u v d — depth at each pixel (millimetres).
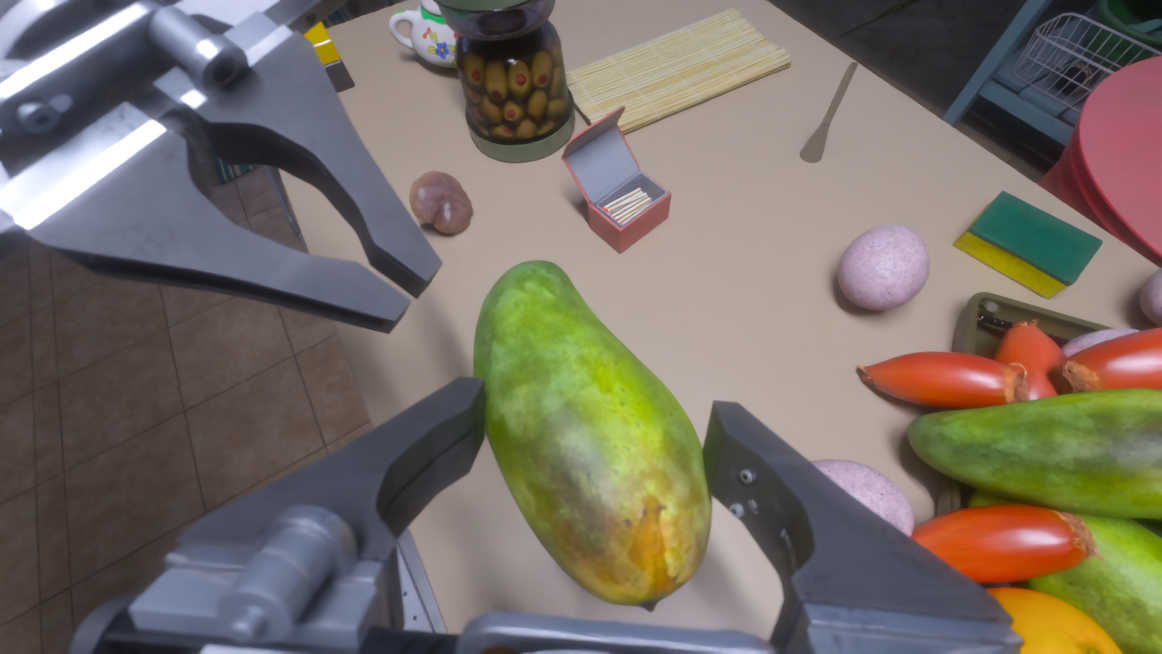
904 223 409
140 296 1388
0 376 1288
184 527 1073
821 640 85
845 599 90
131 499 1110
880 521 111
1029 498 241
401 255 149
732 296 384
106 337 1328
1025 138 1481
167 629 81
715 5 577
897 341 358
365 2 2076
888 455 320
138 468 1144
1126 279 371
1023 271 367
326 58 506
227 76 133
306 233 442
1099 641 203
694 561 149
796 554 114
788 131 469
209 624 81
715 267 399
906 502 258
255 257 131
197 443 1166
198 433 1178
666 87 497
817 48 527
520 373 163
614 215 402
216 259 126
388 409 356
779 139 465
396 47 574
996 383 277
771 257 400
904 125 464
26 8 105
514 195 450
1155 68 694
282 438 1159
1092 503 223
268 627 74
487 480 327
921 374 301
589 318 188
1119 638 219
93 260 129
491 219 438
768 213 422
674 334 371
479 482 327
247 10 147
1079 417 230
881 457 319
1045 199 412
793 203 426
